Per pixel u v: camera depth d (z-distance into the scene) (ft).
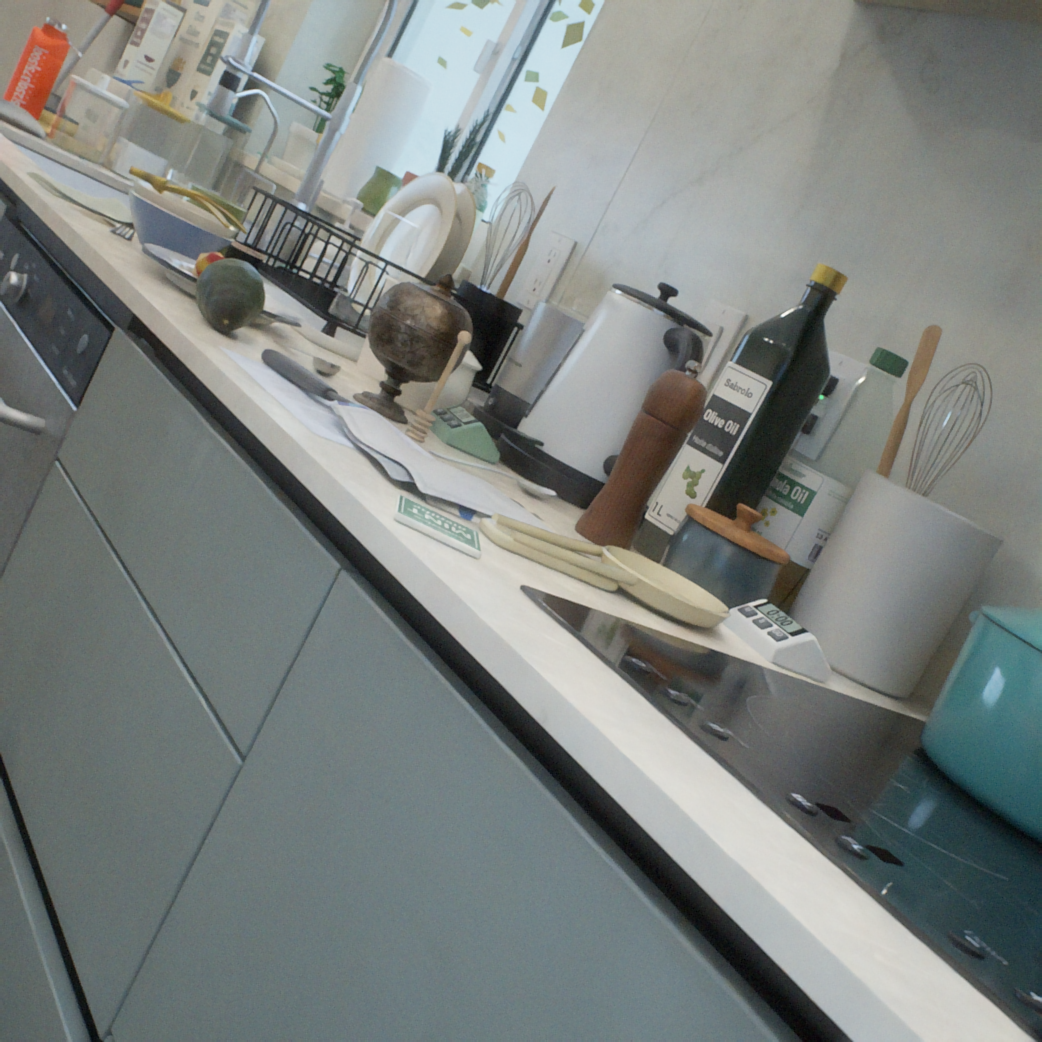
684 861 1.910
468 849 2.338
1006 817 2.869
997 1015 1.758
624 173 6.121
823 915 1.798
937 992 1.730
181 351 3.875
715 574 3.731
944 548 3.735
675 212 5.761
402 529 2.814
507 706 2.631
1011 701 2.909
